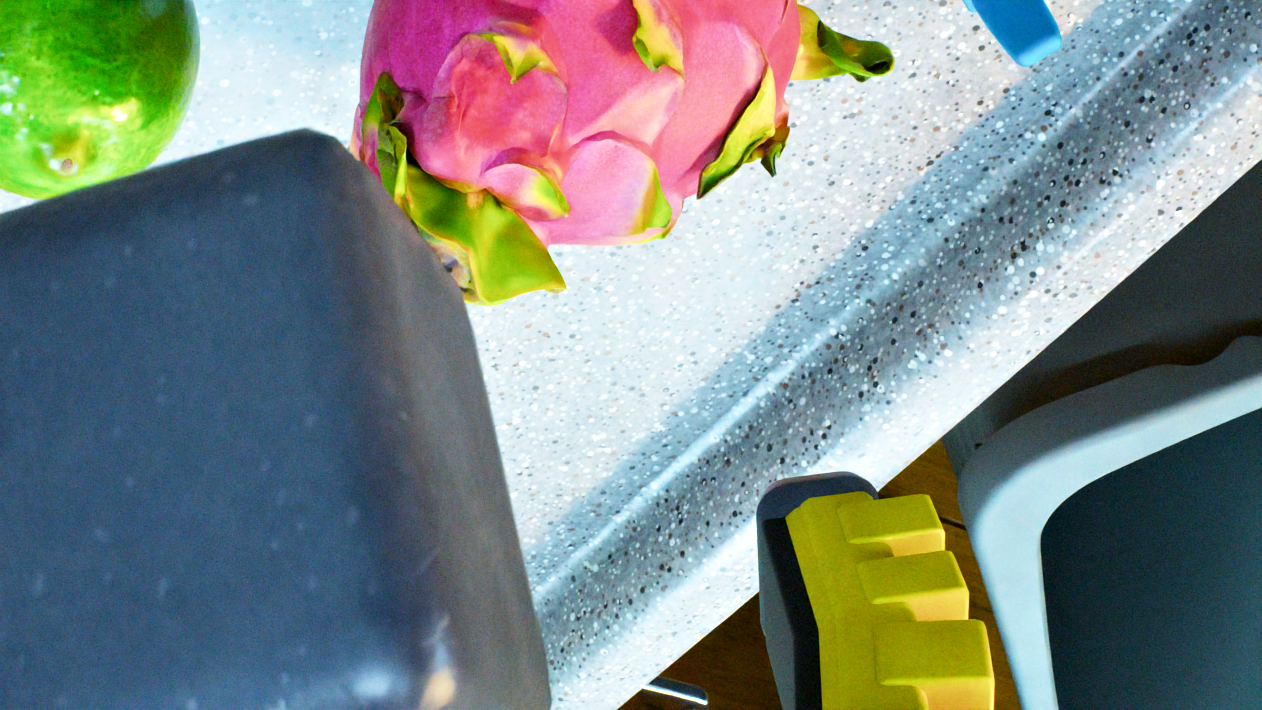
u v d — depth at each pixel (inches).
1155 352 26.70
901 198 18.43
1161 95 17.16
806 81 17.05
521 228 12.67
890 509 8.36
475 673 2.76
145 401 2.75
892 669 7.46
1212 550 44.86
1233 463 45.91
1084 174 17.64
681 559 20.54
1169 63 17.19
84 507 2.73
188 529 2.70
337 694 2.63
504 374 19.17
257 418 2.73
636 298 18.73
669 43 12.56
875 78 17.19
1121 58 17.54
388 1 12.64
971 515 26.32
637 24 12.48
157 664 2.66
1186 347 26.55
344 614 2.65
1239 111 16.73
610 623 21.16
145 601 2.68
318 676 2.63
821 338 19.68
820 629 7.83
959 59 17.21
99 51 12.61
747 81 13.28
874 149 17.86
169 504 2.71
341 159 2.86
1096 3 17.02
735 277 18.79
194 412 2.74
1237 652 43.22
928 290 18.81
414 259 3.11
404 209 11.95
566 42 12.28
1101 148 17.56
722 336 19.41
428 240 11.97
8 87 12.51
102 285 2.80
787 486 8.56
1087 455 25.43
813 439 19.49
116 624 2.68
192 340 2.77
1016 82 17.57
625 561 21.25
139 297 2.79
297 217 2.79
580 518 21.21
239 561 2.68
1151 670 43.53
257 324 2.76
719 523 20.23
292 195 2.80
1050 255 17.82
